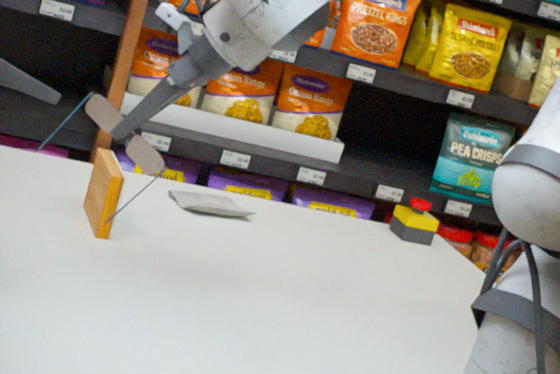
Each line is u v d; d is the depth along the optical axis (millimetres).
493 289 1084
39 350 1249
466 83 2453
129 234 1737
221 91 2392
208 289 1601
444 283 1998
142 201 1933
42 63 2579
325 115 2472
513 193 972
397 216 2235
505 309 1053
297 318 1594
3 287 1391
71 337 1307
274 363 1410
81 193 1872
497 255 1085
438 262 2126
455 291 1969
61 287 1446
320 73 2479
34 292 1404
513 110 2485
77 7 2149
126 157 2315
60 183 1892
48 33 2561
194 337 1415
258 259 1808
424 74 2503
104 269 1556
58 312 1366
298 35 1252
